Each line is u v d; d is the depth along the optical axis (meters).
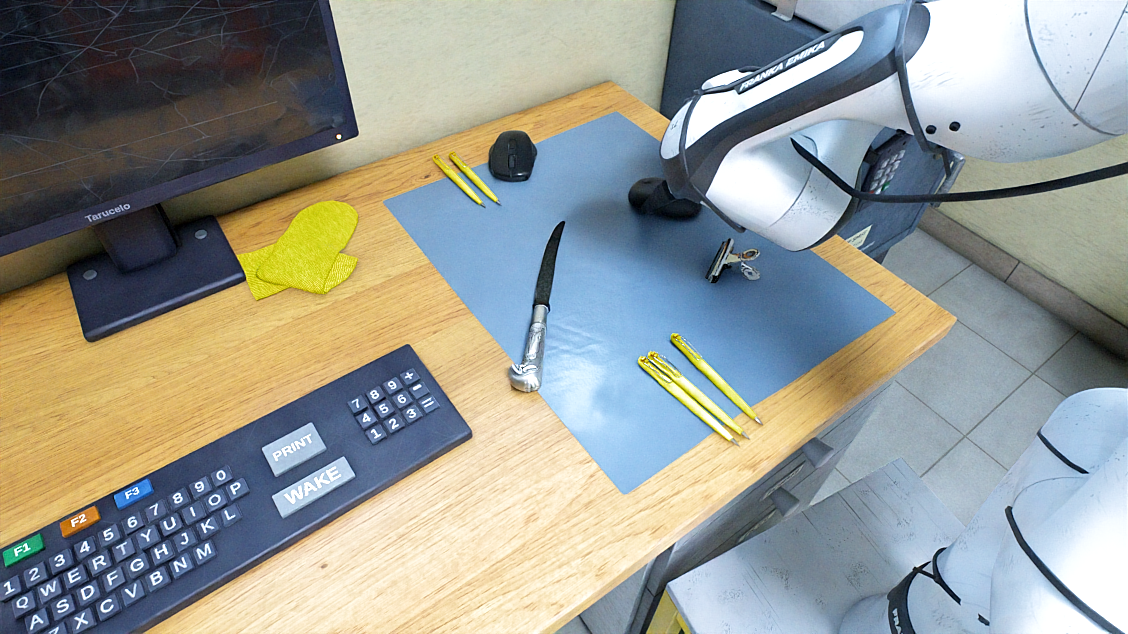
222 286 0.760
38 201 0.567
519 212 0.879
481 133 1.009
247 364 0.695
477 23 0.914
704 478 0.619
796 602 0.732
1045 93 0.342
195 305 0.750
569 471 0.620
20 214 0.565
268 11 0.585
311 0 0.601
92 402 0.656
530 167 0.919
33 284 0.766
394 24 0.843
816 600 0.734
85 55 0.521
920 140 0.413
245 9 0.572
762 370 0.708
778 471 0.800
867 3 0.848
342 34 0.810
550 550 0.568
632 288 0.788
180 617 0.520
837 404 0.681
